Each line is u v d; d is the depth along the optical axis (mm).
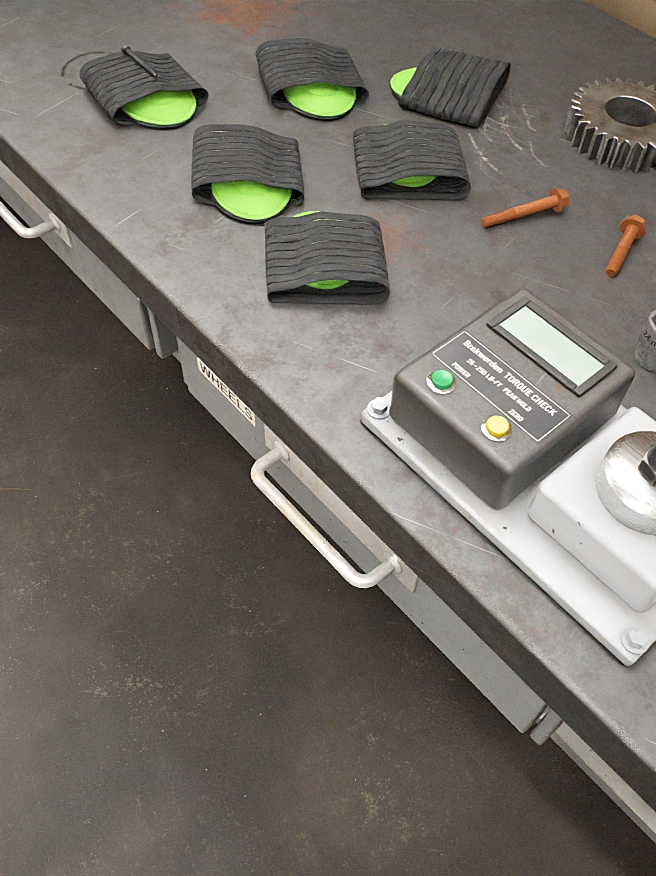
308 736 1354
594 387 546
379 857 1254
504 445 517
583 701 491
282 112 810
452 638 669
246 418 763
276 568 1524
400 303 669
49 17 898
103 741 1338
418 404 544
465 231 720
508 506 550
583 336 571
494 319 573
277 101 815
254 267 687
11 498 1589
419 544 549
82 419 1699
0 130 781
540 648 508
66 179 743
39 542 1538
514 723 665
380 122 806
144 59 816
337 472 589
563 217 735
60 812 1275
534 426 525
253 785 1308
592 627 506
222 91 827
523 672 531
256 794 1300
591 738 507
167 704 1376
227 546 1546
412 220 726
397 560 662
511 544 534
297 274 660
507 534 538
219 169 747
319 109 802
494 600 525
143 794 1295
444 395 538
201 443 1675
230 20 904
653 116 790
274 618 1468
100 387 1748
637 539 496
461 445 530
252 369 625
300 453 624
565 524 515
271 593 1495
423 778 1322
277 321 653
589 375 550
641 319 668
